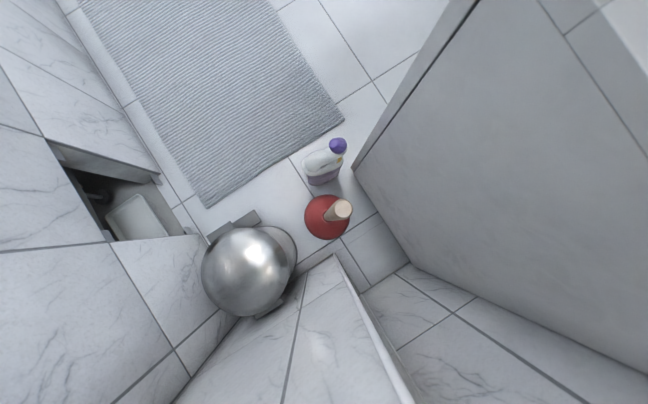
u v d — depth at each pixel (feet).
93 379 0.883
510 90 0.505
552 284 0.721
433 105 0.735
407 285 1.872
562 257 0.632
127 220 2.283
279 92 2.312
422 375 1.032
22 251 0.920
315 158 1.603
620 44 0.336
